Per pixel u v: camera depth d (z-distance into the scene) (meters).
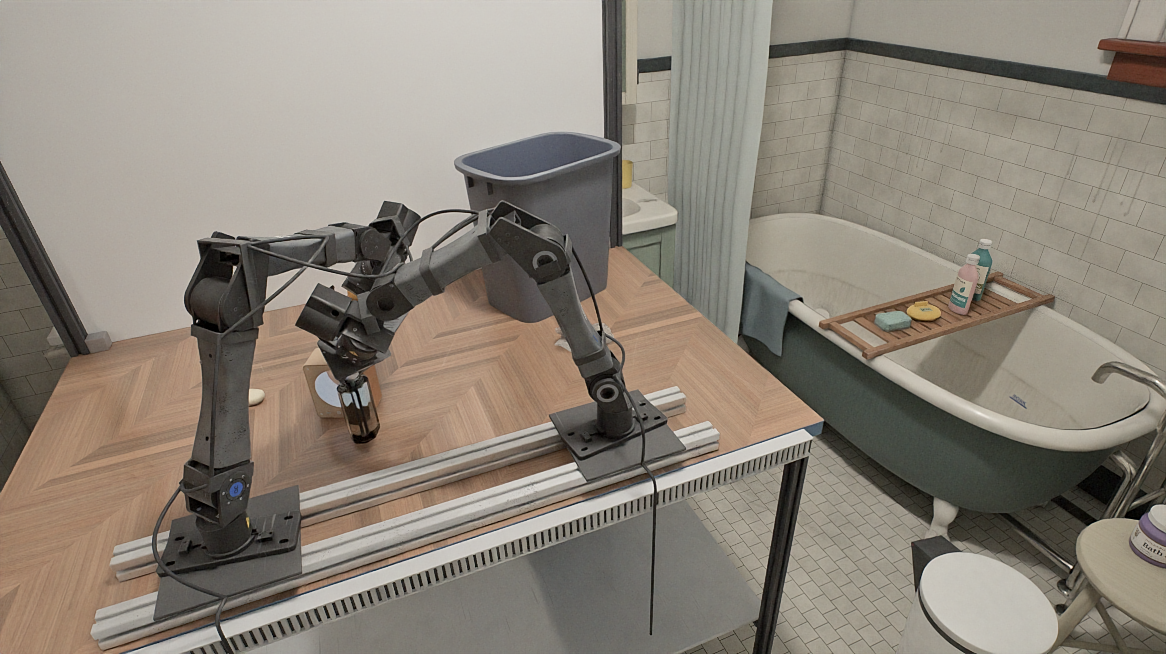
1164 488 1.665
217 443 0.888
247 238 0.902
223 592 0.902
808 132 2.869
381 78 1.544
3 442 2.007
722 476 1.159
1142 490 2.042
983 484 1.816
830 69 2.759
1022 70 2.085
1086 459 1.716
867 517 2.147
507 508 1.058
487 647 1.554
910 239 2.657
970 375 2.385
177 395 1.388
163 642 0.893
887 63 2.567
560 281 0.977
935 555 1.507
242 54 1.416
